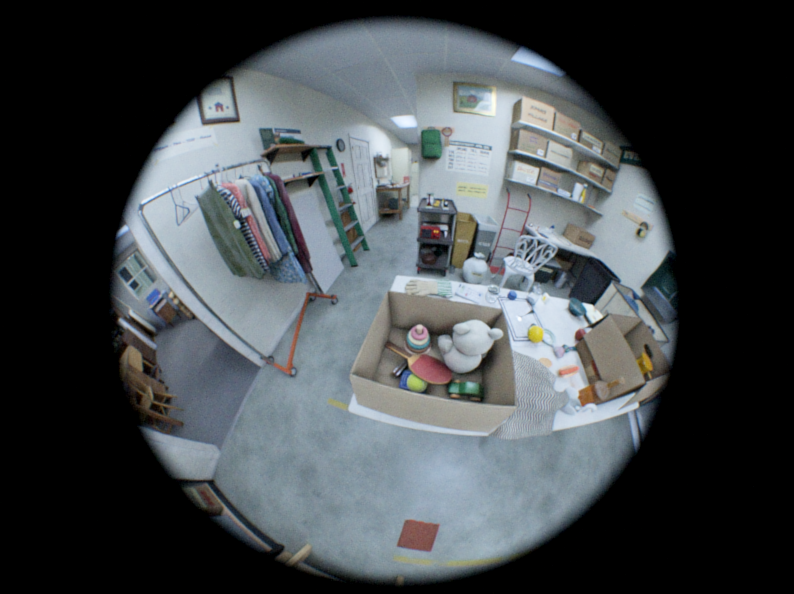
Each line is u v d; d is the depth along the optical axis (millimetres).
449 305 498
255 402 1005
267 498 450
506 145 1186
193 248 560
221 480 407
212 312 619
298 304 1757
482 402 424
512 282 1962
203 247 633
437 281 869
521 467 581
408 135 3992
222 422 791
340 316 1717
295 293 1700
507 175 1393
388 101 1506
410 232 3280
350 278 2205
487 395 407
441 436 869
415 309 559
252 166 786
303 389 1143
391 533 391
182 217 426
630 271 687
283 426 899
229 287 900
